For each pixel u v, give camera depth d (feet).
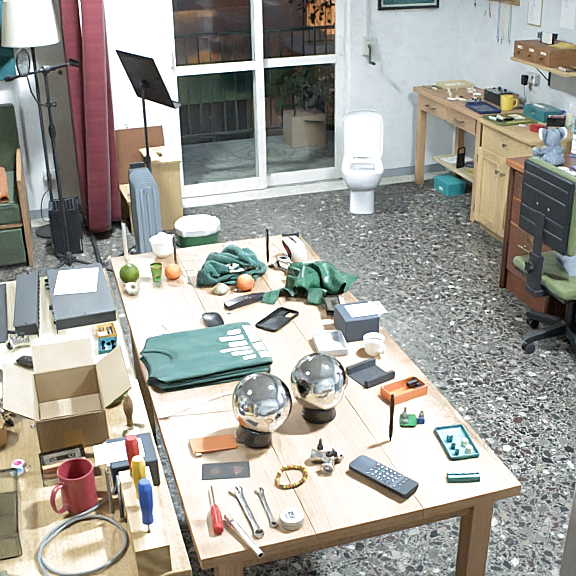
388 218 18.837
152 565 5.497
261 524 5.880
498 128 16.472
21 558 5.677
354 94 20.486
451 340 13.581
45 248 17.642
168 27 18.604
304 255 10.002
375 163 19.045
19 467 6.578
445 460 6.507
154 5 18.229
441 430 6.862
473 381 12.410
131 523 5.666
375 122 19.174
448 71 20.979
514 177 14.441
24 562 5.641
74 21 16.301
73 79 16.780
